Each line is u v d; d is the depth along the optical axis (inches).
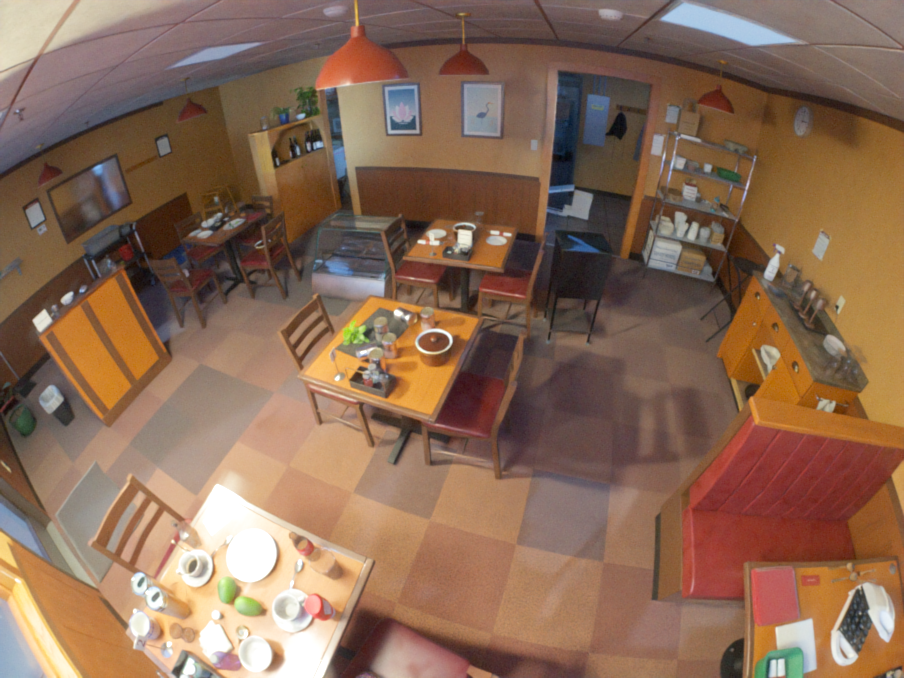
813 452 40.07
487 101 139.47
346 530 72.40
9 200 78.37
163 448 85.52
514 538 70.79
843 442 36.95
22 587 22.46
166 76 74.48
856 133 47.99
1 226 77.52
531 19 74.32
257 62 115.93
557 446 88.34
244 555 40.71
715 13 33.30
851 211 55.57
